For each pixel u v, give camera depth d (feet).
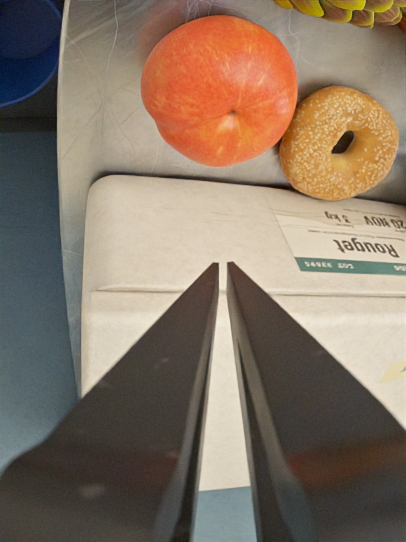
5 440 1.504
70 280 1.162
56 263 2.254
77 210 1.013
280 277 0.810
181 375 0.226
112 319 0.662
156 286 0.727
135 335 0.689
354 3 0.502
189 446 0.212
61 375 1.778
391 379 0.974
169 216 0.874
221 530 1.408
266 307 0.281
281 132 0.721
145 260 0.765
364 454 0.169
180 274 0.758
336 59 0.849
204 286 0.305
